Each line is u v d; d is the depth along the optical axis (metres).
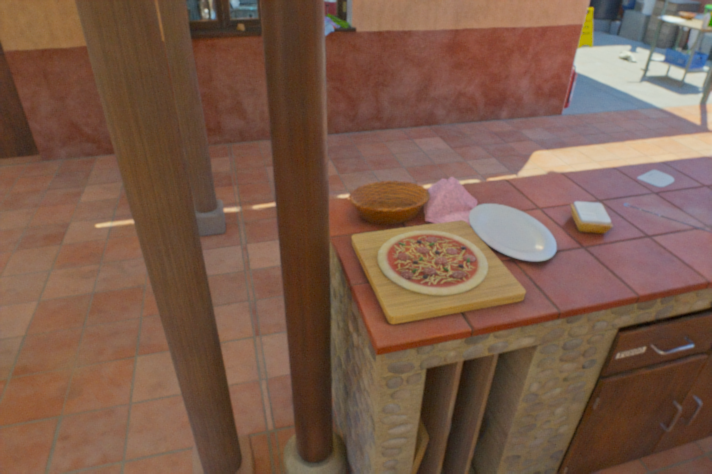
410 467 1.438
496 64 4.755
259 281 2.810
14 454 1.880
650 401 1.571
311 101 1.032
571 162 4.234
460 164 4.167
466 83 4.782
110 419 2.026
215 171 3.999
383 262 1.295
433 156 4.296
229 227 3.288
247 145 4.454
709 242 1.456
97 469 1.838
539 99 5.093
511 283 1.242
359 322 1.301
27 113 3.911
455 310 1.178
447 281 1.237
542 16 4.609
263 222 3.346
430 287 1.211
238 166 4.082
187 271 1.182
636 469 1.861
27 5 3.524
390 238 1.409
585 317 1.264
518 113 5.119
